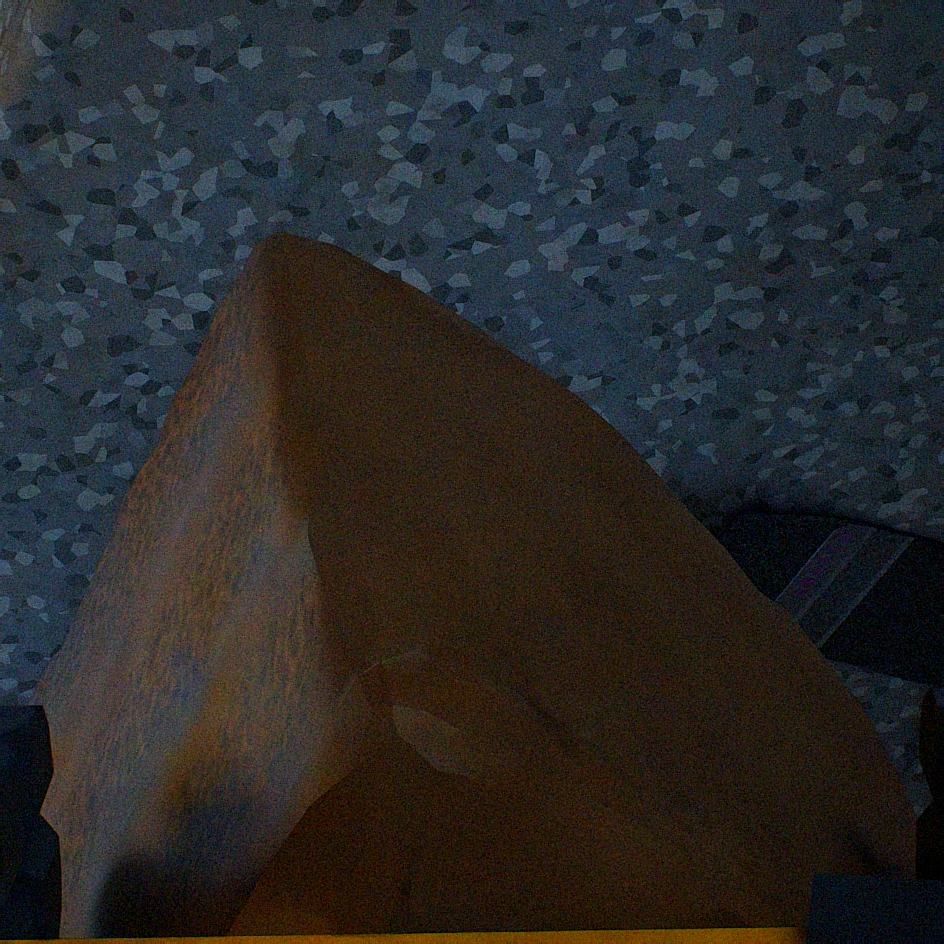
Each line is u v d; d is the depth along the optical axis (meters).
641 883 0.140
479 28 0.270
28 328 0.292
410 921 0.135
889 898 0.114
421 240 0.290
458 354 0.184
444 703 0.136
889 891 0.115
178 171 0.279
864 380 0.316
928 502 0.334
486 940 0.114
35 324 0.292
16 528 0.315
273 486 0.161
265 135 0.277
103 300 0.290
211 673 0.159
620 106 0.280
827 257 0.301
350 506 0.153
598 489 0.183
